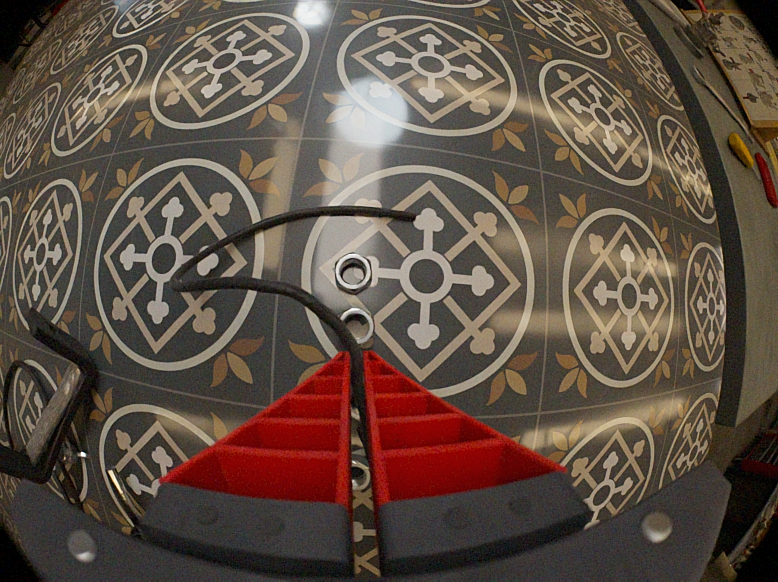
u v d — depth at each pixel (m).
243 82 0.185
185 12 0.188
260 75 0.187
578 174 0.205
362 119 0.191
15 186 0.150
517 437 0.181
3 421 0.122
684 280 0.211
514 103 0.205
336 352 0.176
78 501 0.131
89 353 0.155
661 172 0.221
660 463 0.193
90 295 0.160
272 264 0.176
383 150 0.190
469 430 0.074
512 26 0.218
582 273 0.197
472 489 0.066
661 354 0.200
